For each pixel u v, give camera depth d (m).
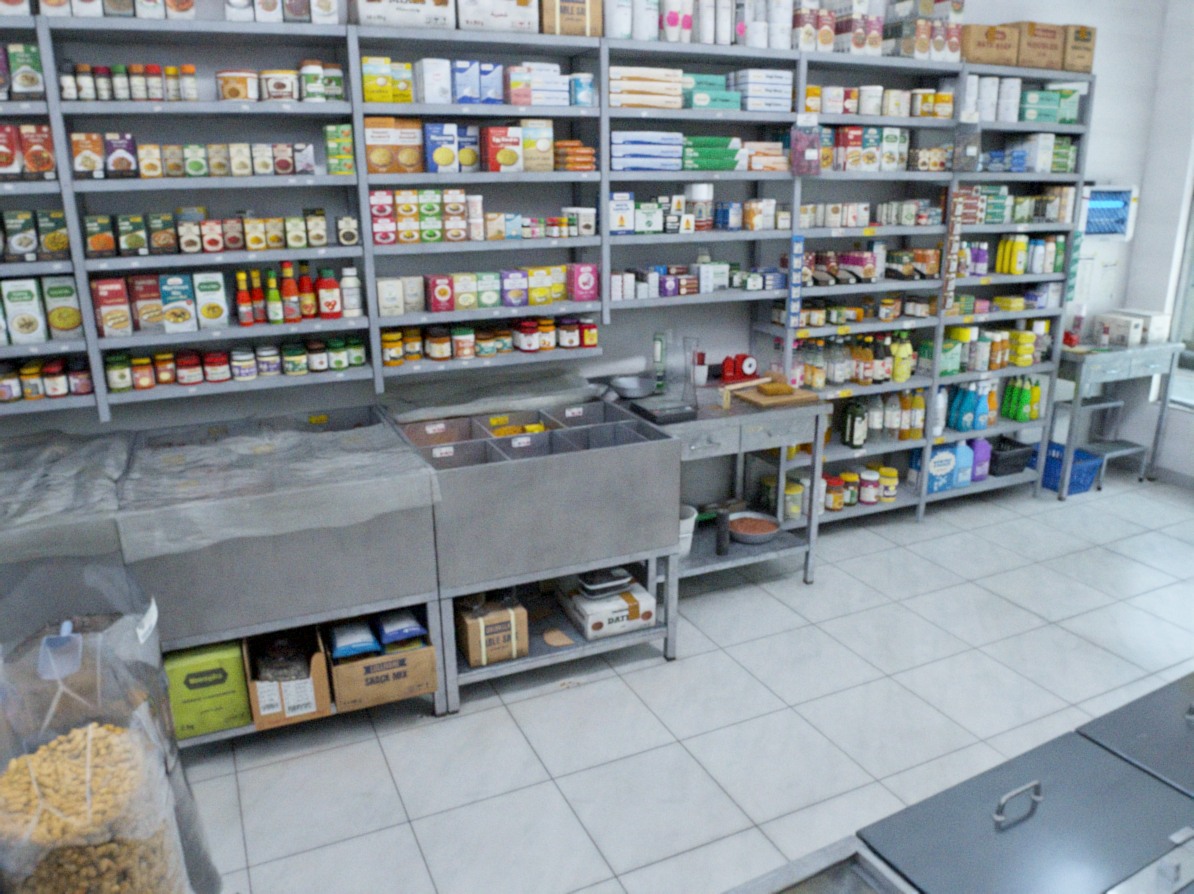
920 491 4.652
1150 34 4.865
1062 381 5.331
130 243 2.872
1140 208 5.198
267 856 2.403
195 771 2.754
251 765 2.785
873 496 4.526
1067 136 4.567
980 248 4.769
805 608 3.788
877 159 3.974
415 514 2.799
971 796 1.442
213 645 2.727
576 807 2.599
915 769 2.744
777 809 2.580
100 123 2.989
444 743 2.900
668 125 3.844
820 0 3.973
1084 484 5.083
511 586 3.198
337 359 3.246
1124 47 4.810
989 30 4.038
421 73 3.123
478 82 3.176
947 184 4.557
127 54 2.965
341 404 3.600
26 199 2.960
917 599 3.854
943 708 3.059
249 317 3.082
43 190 2.714
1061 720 2.974
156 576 2.525
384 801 2.625
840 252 4.236
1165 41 4.905
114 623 1.832
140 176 2.957
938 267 4.404
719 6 3.482
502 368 3.841
